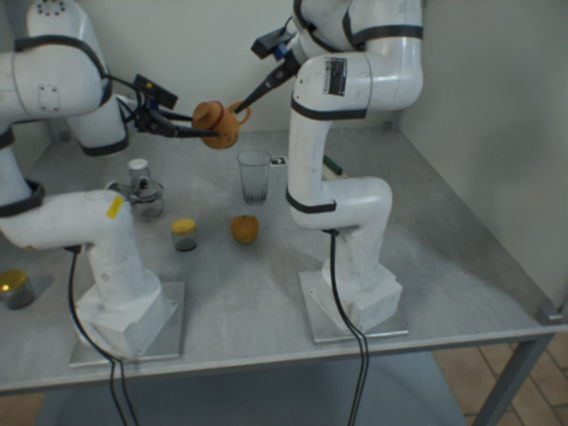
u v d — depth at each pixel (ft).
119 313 2.243
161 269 2.951
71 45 1.614
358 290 2.428
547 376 5.160
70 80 1.585
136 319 2.212
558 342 5.595
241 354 2.385
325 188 2.069
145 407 3.932
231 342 2.451
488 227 3.432
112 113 2.108
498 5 3.144
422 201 3.776
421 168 4.298
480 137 3.468
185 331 2.509
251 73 4.547
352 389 4.139
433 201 3.781
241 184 3.942
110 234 1.990
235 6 4.133
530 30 2.832
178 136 2.666
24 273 2.608
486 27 3.302
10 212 1.780
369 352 2.556
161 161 4.280
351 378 4.240
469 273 2.998
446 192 3.917
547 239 2.790
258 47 2.443
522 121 2.961
